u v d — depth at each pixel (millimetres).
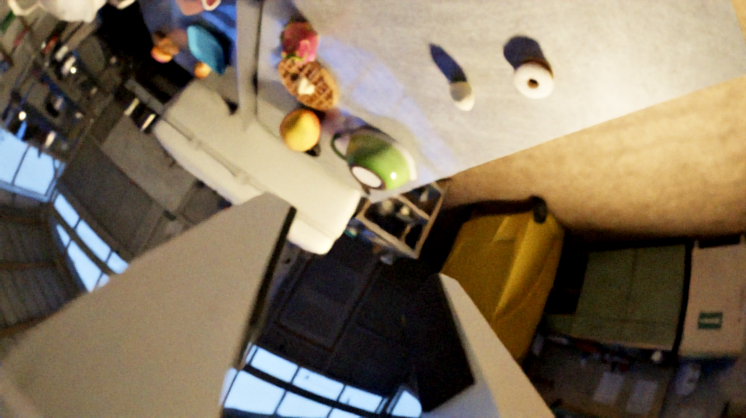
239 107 973
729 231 958
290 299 3357
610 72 274
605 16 216
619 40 229
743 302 659
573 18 246
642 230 1606
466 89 413
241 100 748
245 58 579
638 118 1006
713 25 112
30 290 1037
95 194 2242
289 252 3382
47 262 1543
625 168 1306
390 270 4034
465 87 413
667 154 1024
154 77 2583
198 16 537
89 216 2123
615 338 1447
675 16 148
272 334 3184
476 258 2205
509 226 2093
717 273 947
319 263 3594
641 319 1345
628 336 1365
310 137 736
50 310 1277
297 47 421
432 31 375
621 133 1147
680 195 1137
